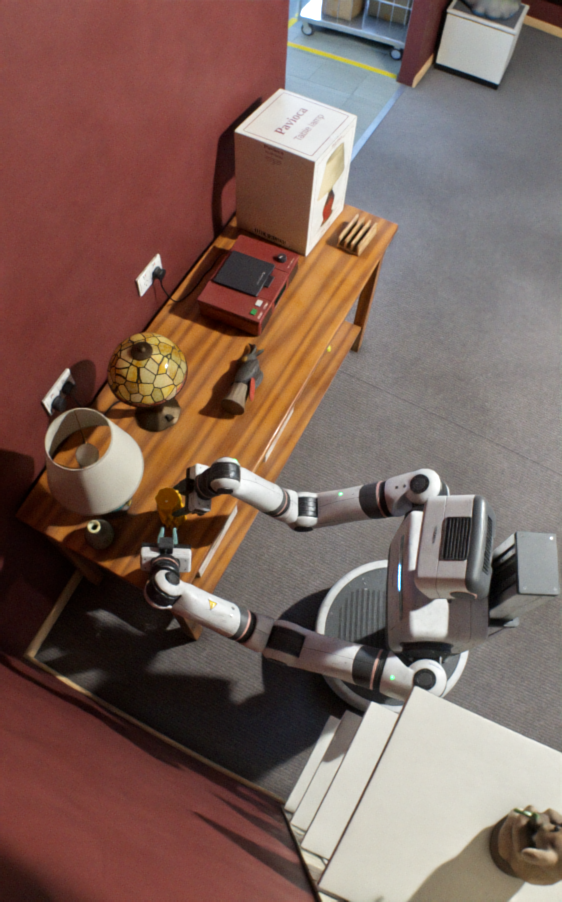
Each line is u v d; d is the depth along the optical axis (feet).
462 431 8.935
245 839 3.124
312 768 5.756
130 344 5.186
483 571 3.747
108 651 7.551
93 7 3.508
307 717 7.323
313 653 4.632
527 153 11.571
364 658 4.508
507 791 2.630
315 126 5.925
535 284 10.125
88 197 4.581
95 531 5.237
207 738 7.183
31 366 4.959
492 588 4.660
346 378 9.217
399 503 5.104
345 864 2.495
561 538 8.328
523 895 2.437
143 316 6.411
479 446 8.848
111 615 7.732
